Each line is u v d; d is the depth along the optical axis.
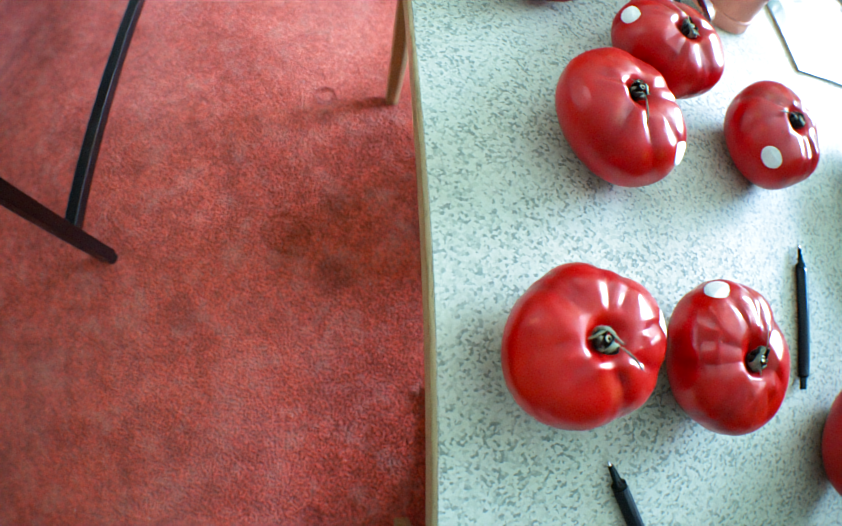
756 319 0.219
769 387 0.203
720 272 0.297
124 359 0.968
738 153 0.301
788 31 0.395
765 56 0.381
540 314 0.228
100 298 1.015
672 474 0.246
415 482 0.888
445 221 0.310
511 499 0.247
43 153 1.149
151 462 0.890
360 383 0.963
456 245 0.304
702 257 0.301
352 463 0.903
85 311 1.003
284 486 0.883
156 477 0.878
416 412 0.941
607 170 0.285
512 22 0.374
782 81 0.370
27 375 0.942
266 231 1.079
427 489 0.263
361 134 1.169
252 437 0.919
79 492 0.853
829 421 0.229
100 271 1.038
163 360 0.971
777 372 0.206
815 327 0.278
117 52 1.002
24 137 1.168
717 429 0.217
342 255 1.061
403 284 1.039
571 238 0.306
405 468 0.899
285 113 1.189
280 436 0.921
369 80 1.227
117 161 1.140
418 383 0.963
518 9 0.380
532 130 0.336
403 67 1.040
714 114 0.348
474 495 0.249
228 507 0.862
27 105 1.206
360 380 0.965
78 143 1.159
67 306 1.006
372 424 0.932
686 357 0.234
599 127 0.275
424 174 0.324
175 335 0.991
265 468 0.896
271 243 1.069
